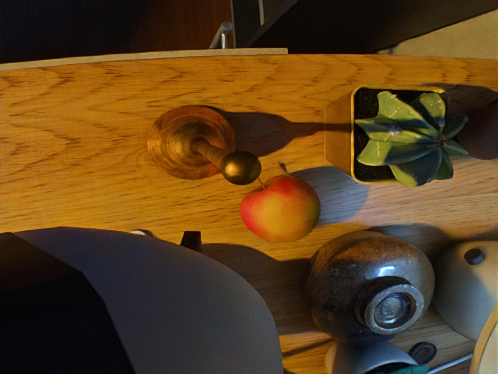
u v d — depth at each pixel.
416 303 0.300
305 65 0.321
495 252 0.315
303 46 0.794
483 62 0.350
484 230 0.383
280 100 0.322
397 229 0.363
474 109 0.334
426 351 0.398
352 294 0.305
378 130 0.237
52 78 0.288
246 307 0.062
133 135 0.307
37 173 0.298
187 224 0.327
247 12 0.906
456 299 0.315
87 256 0.058
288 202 0.276
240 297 0.064
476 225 0.380
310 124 0.330
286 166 0.333
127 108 0.302
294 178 0.293
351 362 0.325
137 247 0.064
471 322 0.303
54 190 0.303
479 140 0.325
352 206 0.350
